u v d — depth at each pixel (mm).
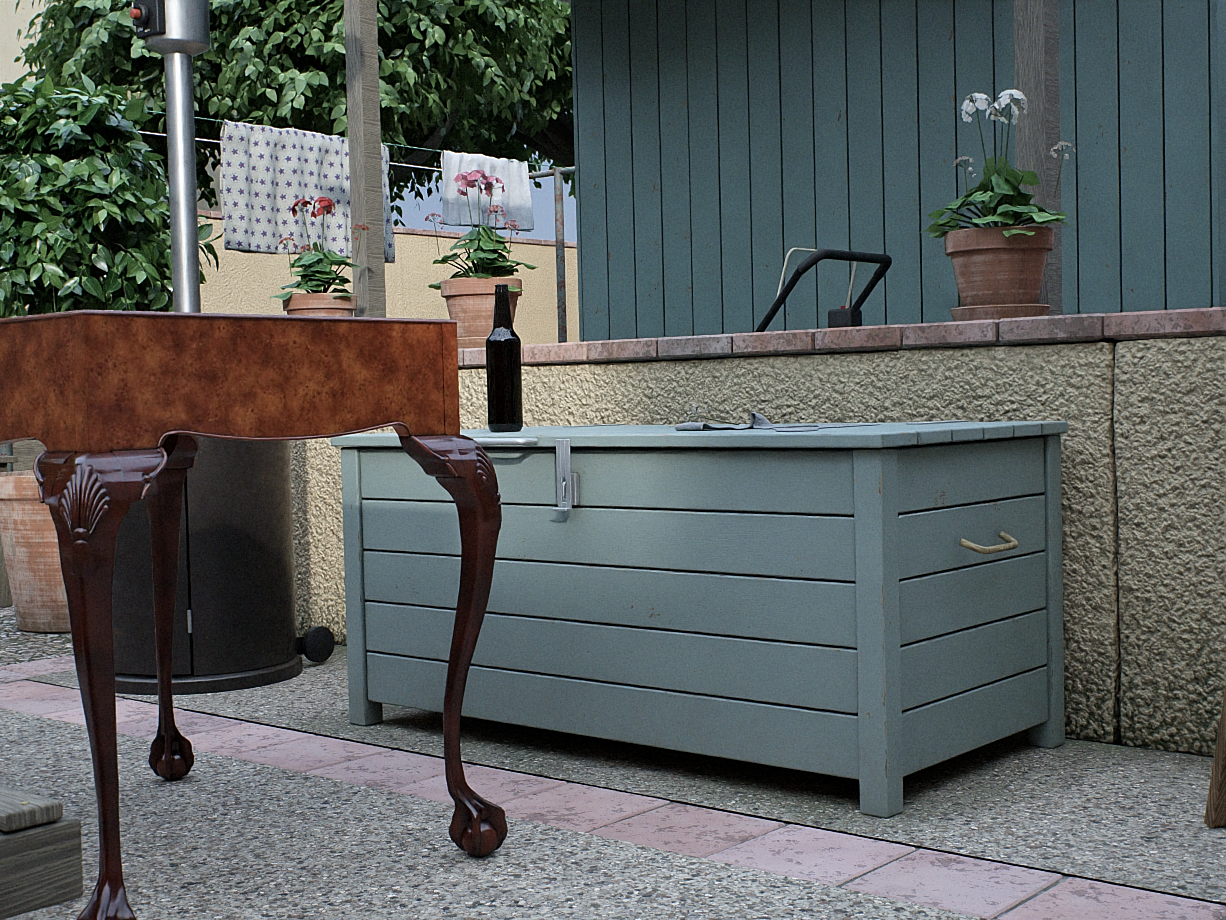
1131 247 4203
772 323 4960
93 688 1789
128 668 3611
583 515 2778
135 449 1844
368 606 3164
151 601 3583
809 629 2481
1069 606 2900
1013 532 2721
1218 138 4046
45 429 1866
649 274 5274
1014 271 3056
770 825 2382
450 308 4042
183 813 2535
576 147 5459
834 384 3203
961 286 3124
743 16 4979
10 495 4532
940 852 2219
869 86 4696
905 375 3097
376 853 2283
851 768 2442
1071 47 4286
